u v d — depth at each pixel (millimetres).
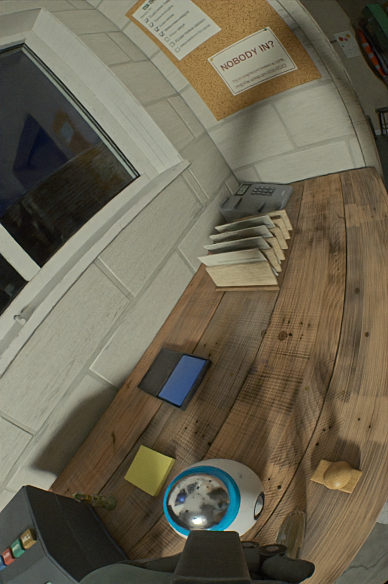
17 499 199
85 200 4260
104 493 300
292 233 522
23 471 339
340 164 589
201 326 514
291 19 284
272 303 431
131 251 568
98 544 173
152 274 608
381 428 150
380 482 100
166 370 473
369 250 337
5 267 3284
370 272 310
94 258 484
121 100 609
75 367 462
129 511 251
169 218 652
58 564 96
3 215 3247
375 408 175
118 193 718
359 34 820
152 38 533
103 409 494
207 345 461
